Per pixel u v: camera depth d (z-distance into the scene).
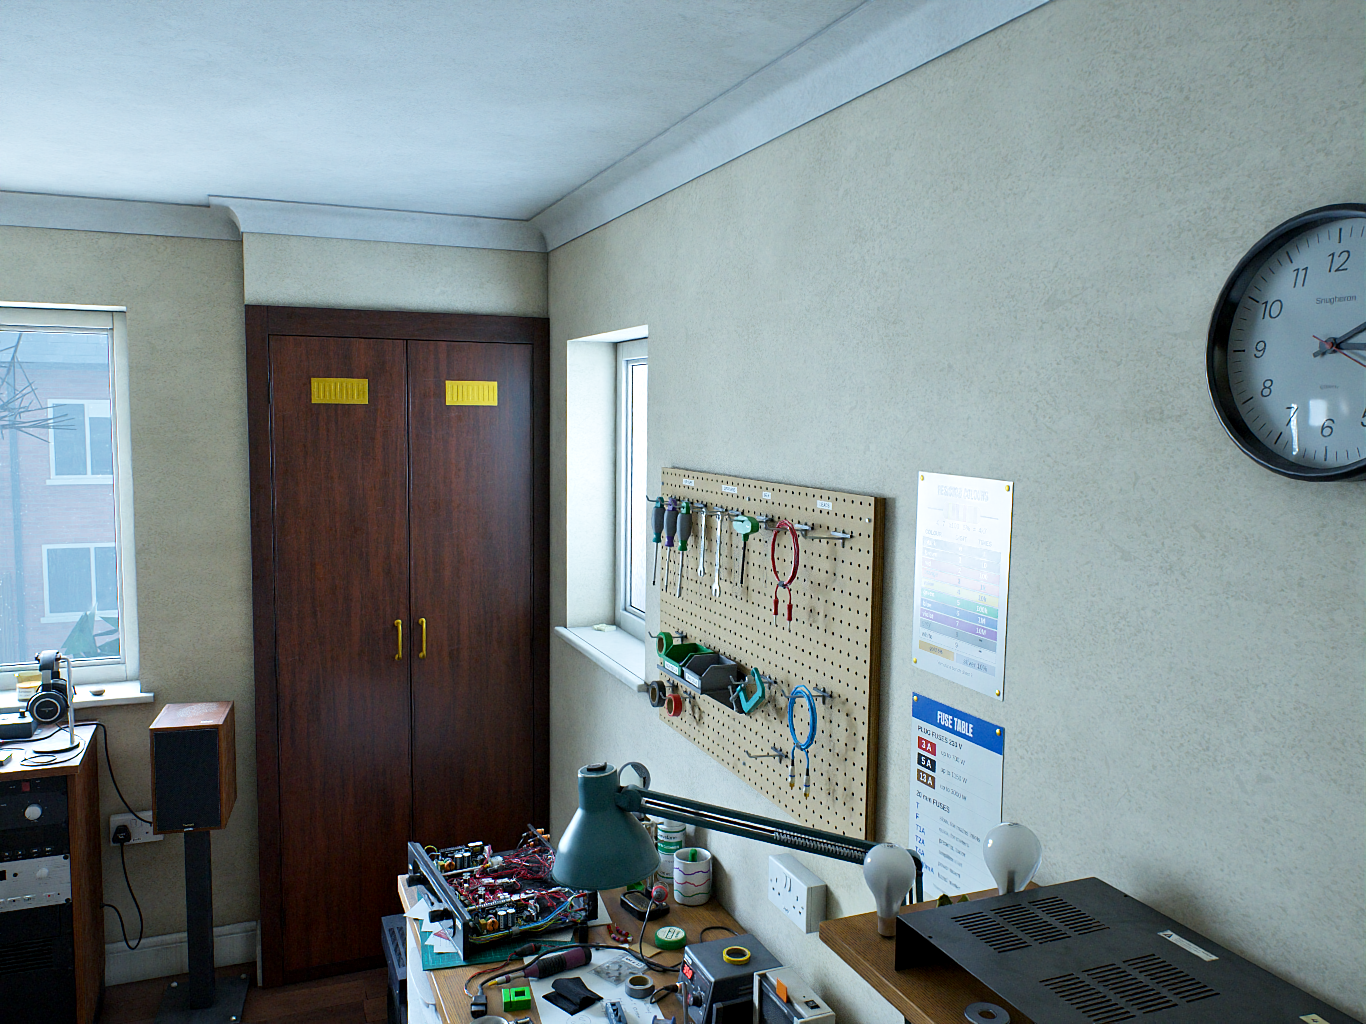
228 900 3.456
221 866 3.438
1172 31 1.155
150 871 3.359
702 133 2.217
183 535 3.308
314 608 3.273
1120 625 1.245
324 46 1.762
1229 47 1.090
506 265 3.425
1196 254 1.134
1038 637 1.374
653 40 1.717
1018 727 1.414
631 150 2.442
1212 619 1.127
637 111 2.124
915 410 1.611
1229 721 1.110
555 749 3.535
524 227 3.393
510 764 3.555
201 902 3.140
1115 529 1.248
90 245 3.143
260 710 3.240
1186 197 1.144
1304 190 1.018
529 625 3.537
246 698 3.421
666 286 2.526
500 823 3.561
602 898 2.339
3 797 2.776
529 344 3.452
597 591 3.404
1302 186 1.020
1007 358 1.416
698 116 2.133
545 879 2.370
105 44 1.765
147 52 1.802
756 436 2.107
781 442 2.011
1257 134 1.063
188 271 3.247
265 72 1.903
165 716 3.091
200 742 3.010
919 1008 1.091
